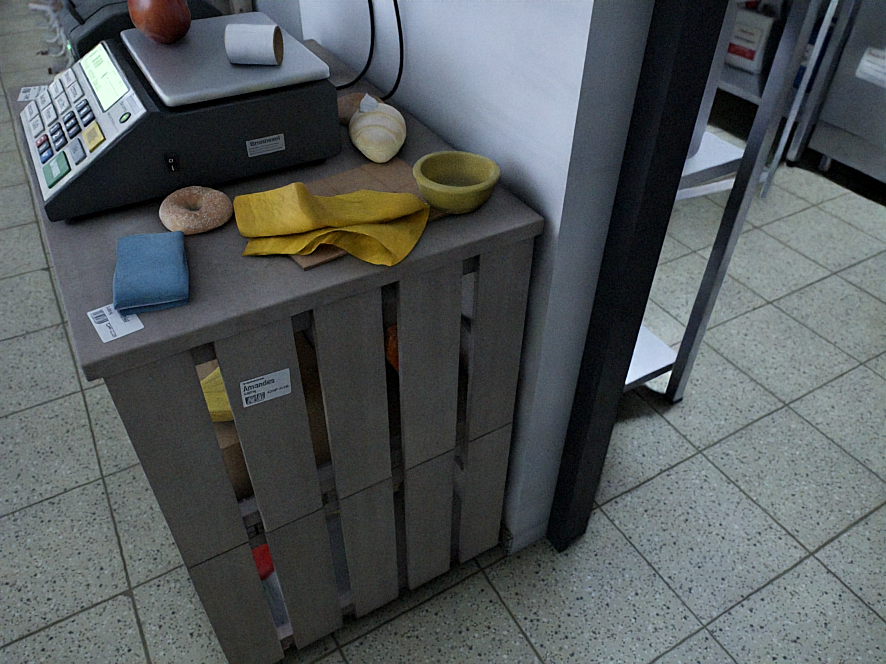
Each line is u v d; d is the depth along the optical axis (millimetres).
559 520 1320
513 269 895
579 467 1188
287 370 793
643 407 1678
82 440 1568
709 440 1602
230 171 882
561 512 1302
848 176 2606
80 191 801
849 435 1622
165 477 793
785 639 1248
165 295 701
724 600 1302
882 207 2434
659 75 753
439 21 953
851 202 2456
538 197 882
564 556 1367
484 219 853
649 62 760
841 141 2466
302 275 757
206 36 959
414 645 1227
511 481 1249
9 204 2341
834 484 1513
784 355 1831
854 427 1641
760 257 2181
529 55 804
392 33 1087
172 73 852
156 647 1216
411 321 853
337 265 773
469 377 997
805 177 2593
